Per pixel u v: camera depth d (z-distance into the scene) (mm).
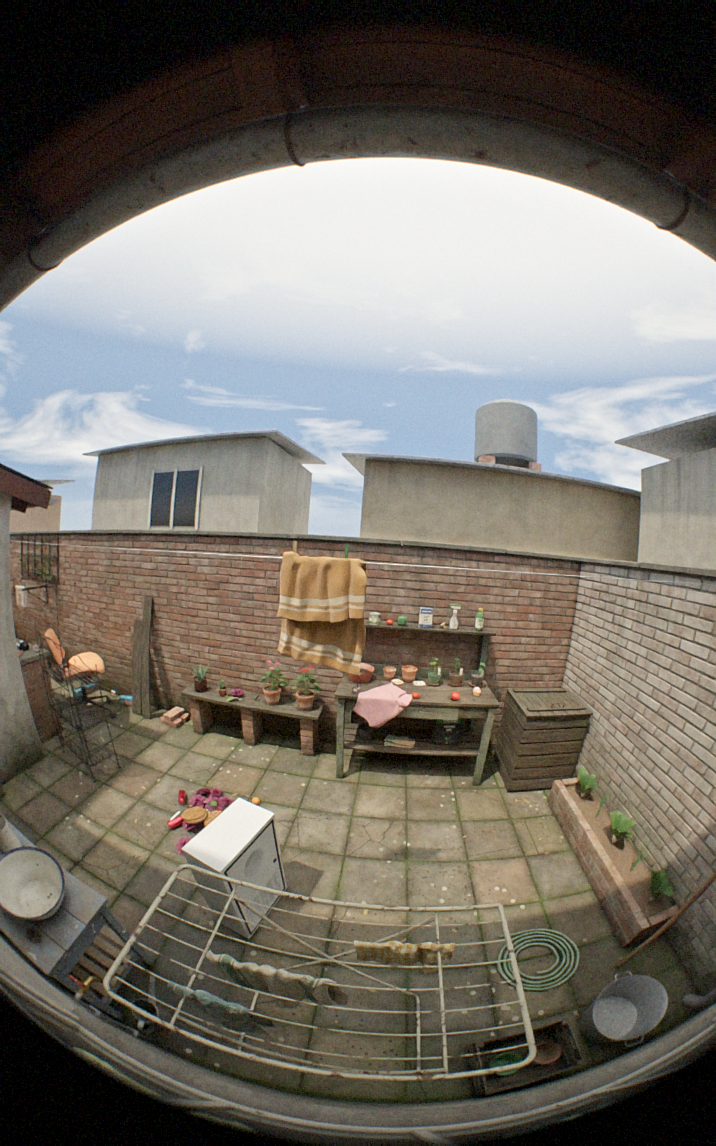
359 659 1161
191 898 1122
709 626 1265
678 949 558
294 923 1144
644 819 1395
